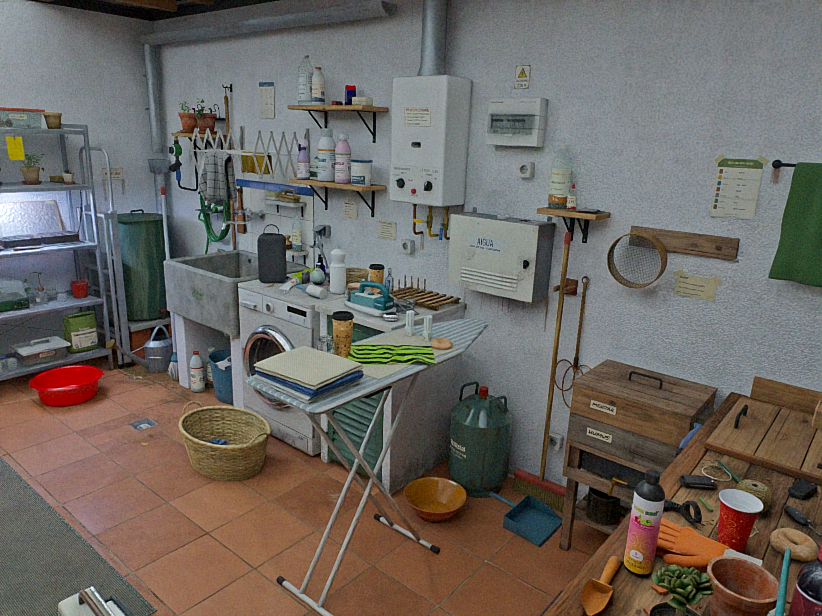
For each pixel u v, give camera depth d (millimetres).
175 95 4404
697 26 2184
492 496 2844
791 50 2021
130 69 4356
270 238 3283
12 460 3094
